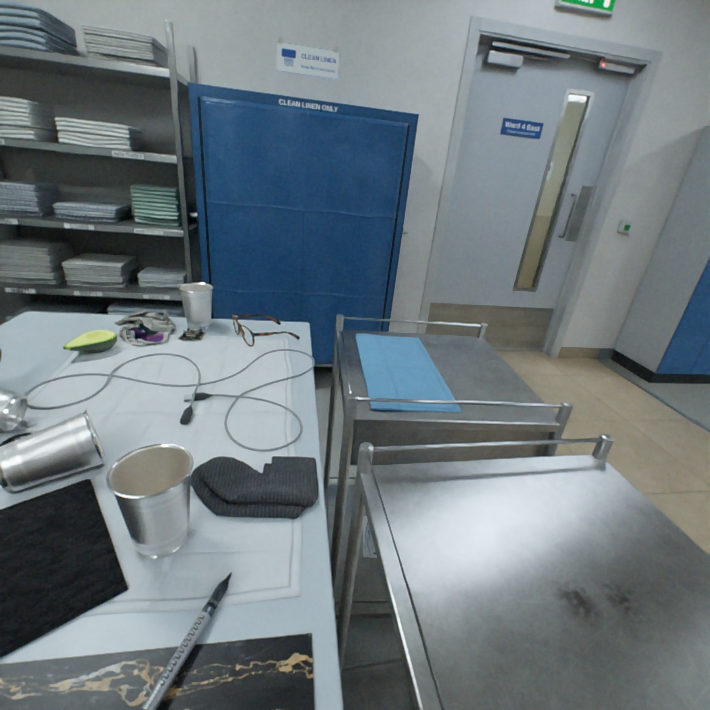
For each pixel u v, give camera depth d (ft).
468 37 7.446
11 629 1.196
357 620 4.033
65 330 3.130
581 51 7.847
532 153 8.884
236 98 5.718
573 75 8.325
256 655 1.203
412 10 7.164
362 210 6.556
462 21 7.346
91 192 7.651
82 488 1.707
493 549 1.648
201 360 2.895
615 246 9.801
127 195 7.763
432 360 3.302
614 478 2.144
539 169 9.059
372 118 6.036
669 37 7.971
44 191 6.736
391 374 2.986
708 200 8.689
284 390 2.628
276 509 1.667
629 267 10.116
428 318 10.279
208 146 5.895
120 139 6.371
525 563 1.602
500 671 1.237
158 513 1.346
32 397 2.283
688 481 6.603
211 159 5.967
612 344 11.098
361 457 1.950
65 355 2.769
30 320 3.234
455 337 3.841
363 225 6.660
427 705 1.138
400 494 1.880
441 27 7.338
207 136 5.841
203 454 1.992
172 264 8.443
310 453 2.083
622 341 10.837
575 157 9.053
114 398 2.354
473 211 9.252
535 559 1.624
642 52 7.993
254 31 6.962
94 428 1.934
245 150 5.963
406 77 7.599
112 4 6.539
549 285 10.389
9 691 1.067
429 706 1.137
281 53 7.146
